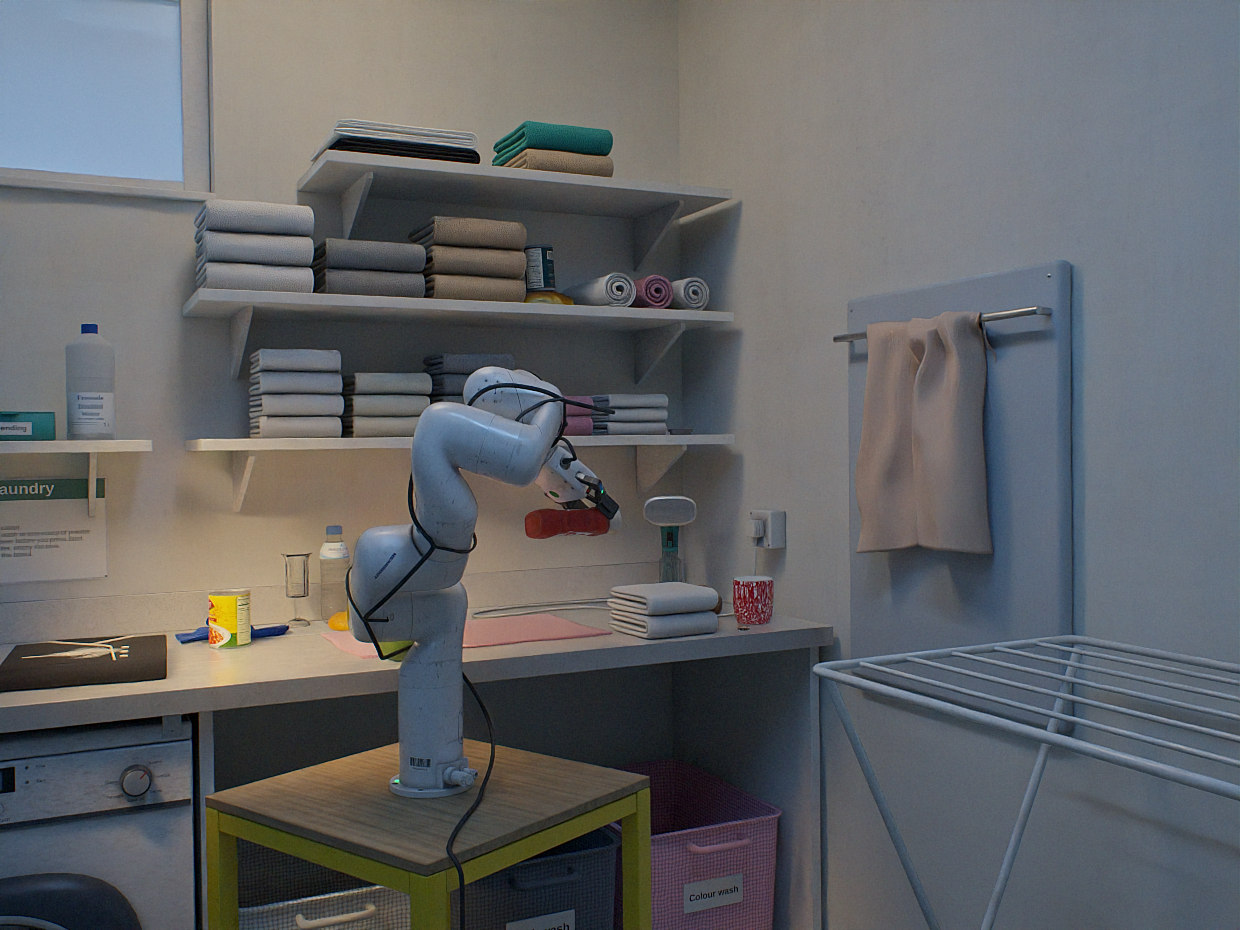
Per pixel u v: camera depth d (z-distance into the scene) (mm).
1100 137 1758
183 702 1819
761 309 2607
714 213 2783
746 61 2643
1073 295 1810
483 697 2720
